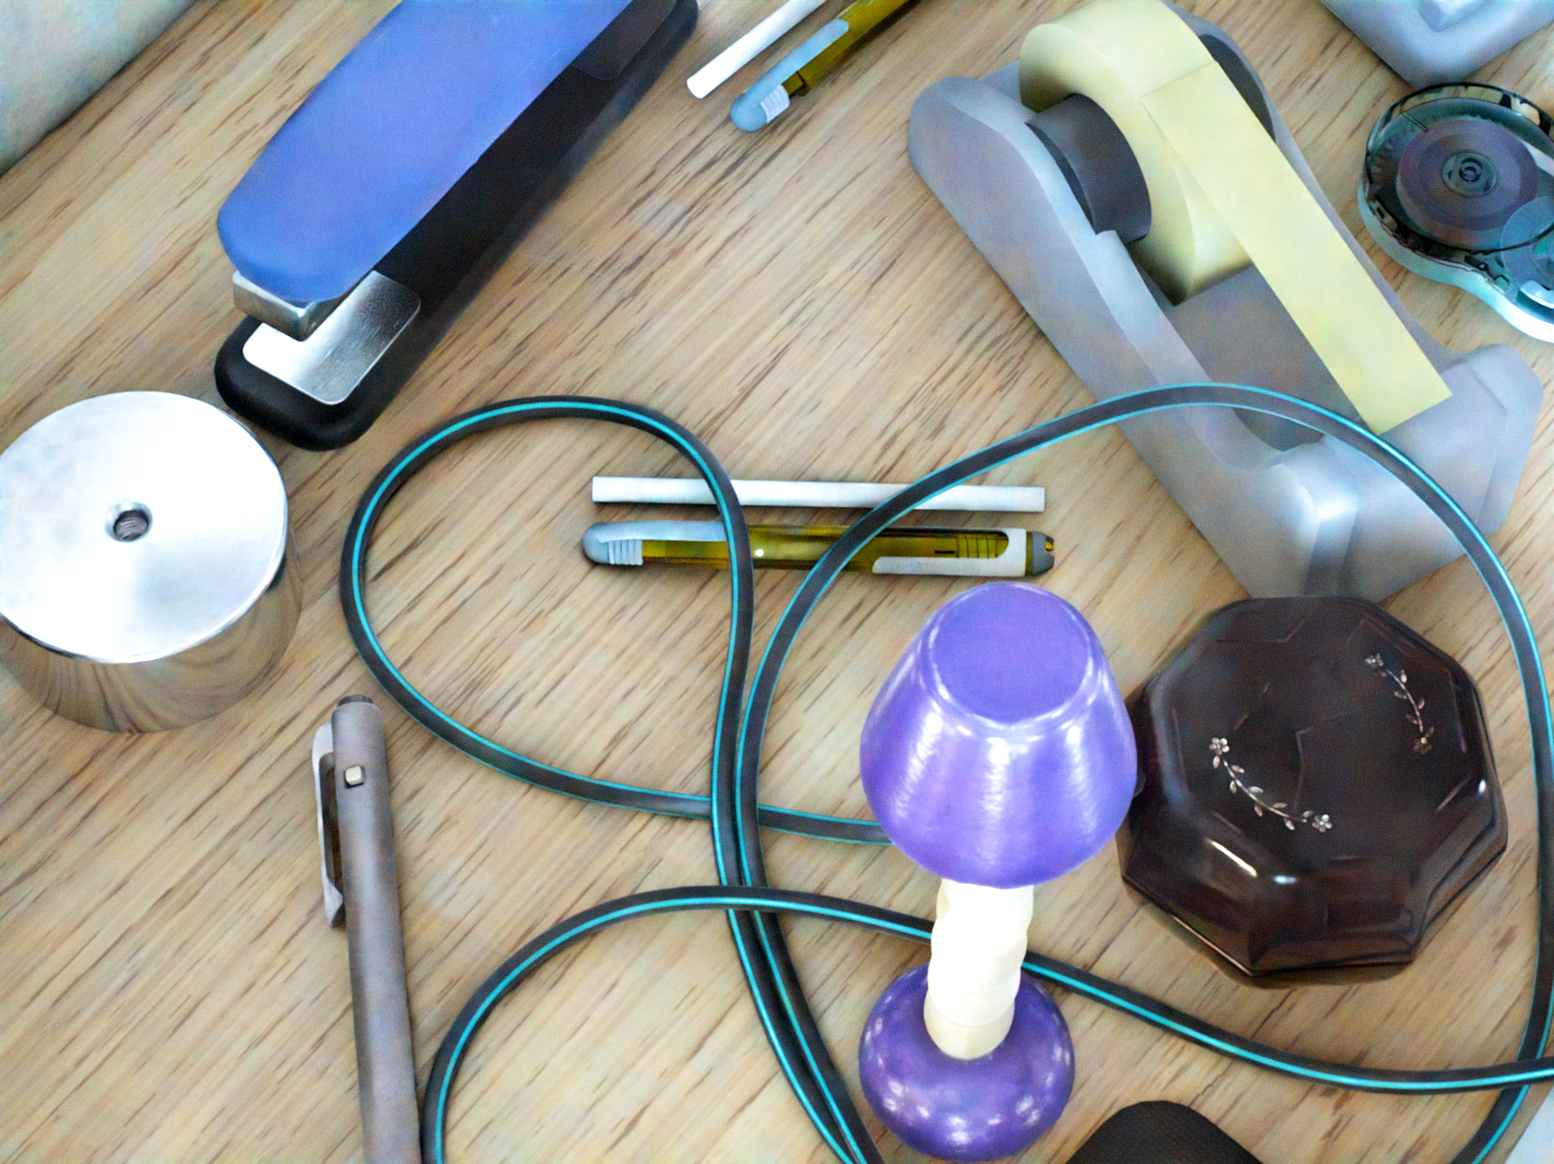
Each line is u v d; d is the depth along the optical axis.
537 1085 0.775
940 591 0.835
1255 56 0.910
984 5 0.918
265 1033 0.781
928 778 0.642
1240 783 0.755
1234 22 0.915
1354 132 0.899
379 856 0.790
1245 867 0.748
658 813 0.804
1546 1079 0.768
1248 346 0.841
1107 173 0.827
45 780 0.810
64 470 0.814
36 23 0.878
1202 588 0.835
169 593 0.799
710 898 0.786
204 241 0.882
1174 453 0.831
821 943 0.792
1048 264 0.844
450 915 0.795
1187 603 0.833
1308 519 0.786
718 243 0.882
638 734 0.816
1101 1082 0.776
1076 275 0.834
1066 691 0.632
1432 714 0.763
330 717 0.818
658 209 0.887
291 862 0.801
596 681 0.823
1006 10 0.917
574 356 0.866
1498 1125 0.766
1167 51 0.819
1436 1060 0.778
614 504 0.846
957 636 0.637
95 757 0.813
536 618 0.831
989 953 0.713
